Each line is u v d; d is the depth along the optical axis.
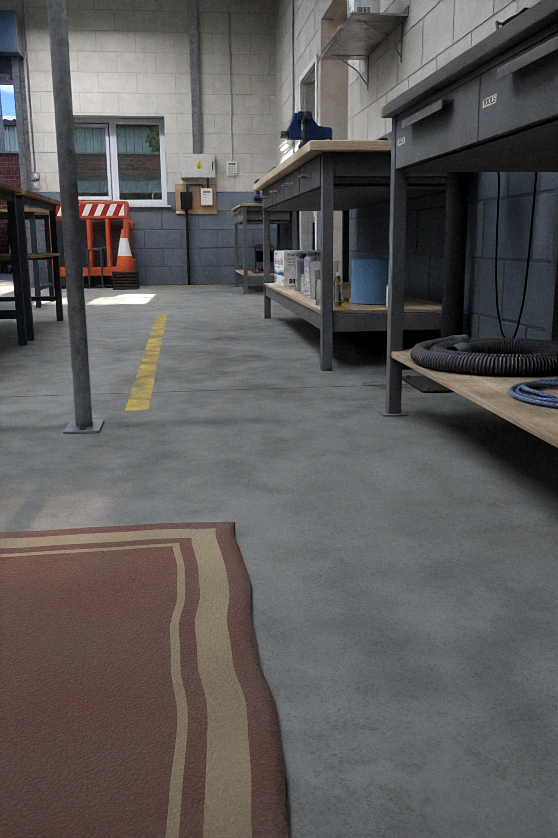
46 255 4.719
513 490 1.654
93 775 0.771
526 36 1.351
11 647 1.016
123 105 9.162
